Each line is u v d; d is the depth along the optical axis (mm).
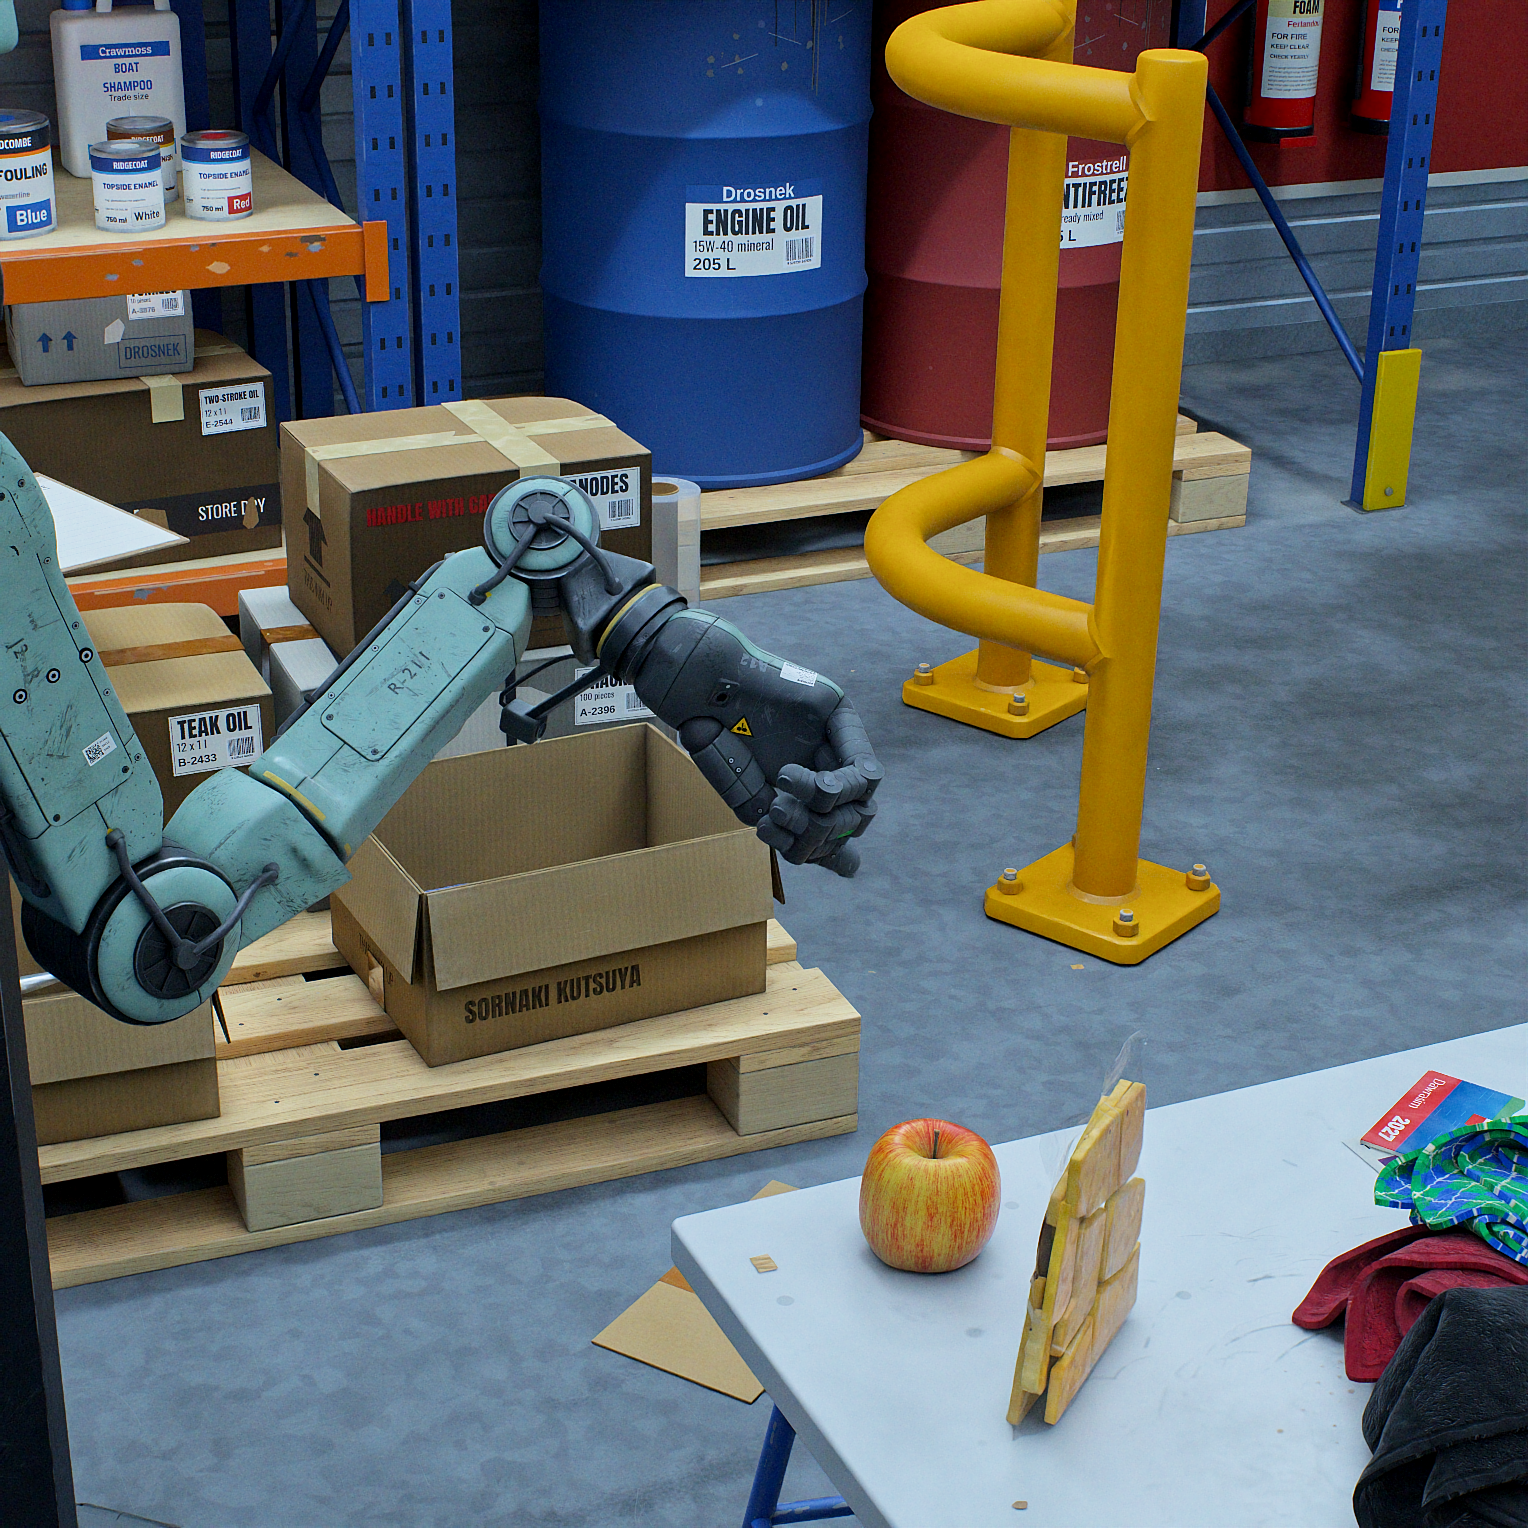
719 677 1643
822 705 1648
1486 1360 1267
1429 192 5997
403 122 5004
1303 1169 1550
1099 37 4562
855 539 4812
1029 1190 1525
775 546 4771
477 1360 2599
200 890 1528
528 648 3134
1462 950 3409
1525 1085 1640
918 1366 1374
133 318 4092
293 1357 2599
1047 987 3303
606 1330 2640
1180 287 3141
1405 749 3991
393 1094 2768
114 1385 2554
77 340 4076
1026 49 3667
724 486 4593
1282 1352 1390
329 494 3036
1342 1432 1330
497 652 1638
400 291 4103
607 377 4571
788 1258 1460
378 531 3002
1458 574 4696
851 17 4422
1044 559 4732
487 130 5074
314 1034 2899
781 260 4477
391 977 2879
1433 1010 3265
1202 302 5863
